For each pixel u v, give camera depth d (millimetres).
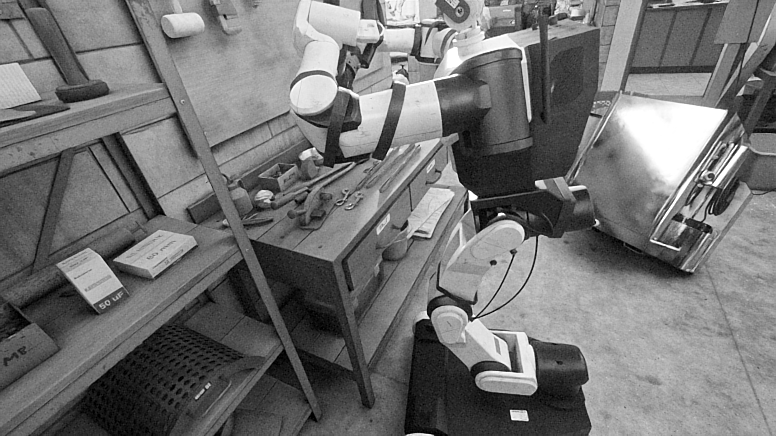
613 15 4024
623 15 3984
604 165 1834
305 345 1444
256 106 1308
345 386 1513
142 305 726
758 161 2301
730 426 1229
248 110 1278
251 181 1360
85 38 849
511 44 638
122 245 897
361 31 984
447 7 607
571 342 1575
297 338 1479
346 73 864
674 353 1478
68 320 712
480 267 912
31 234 817
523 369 1145
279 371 1610
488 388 1176
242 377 998
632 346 1526
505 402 1221
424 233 1962
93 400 936
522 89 497
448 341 1067
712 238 1693
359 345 1219
